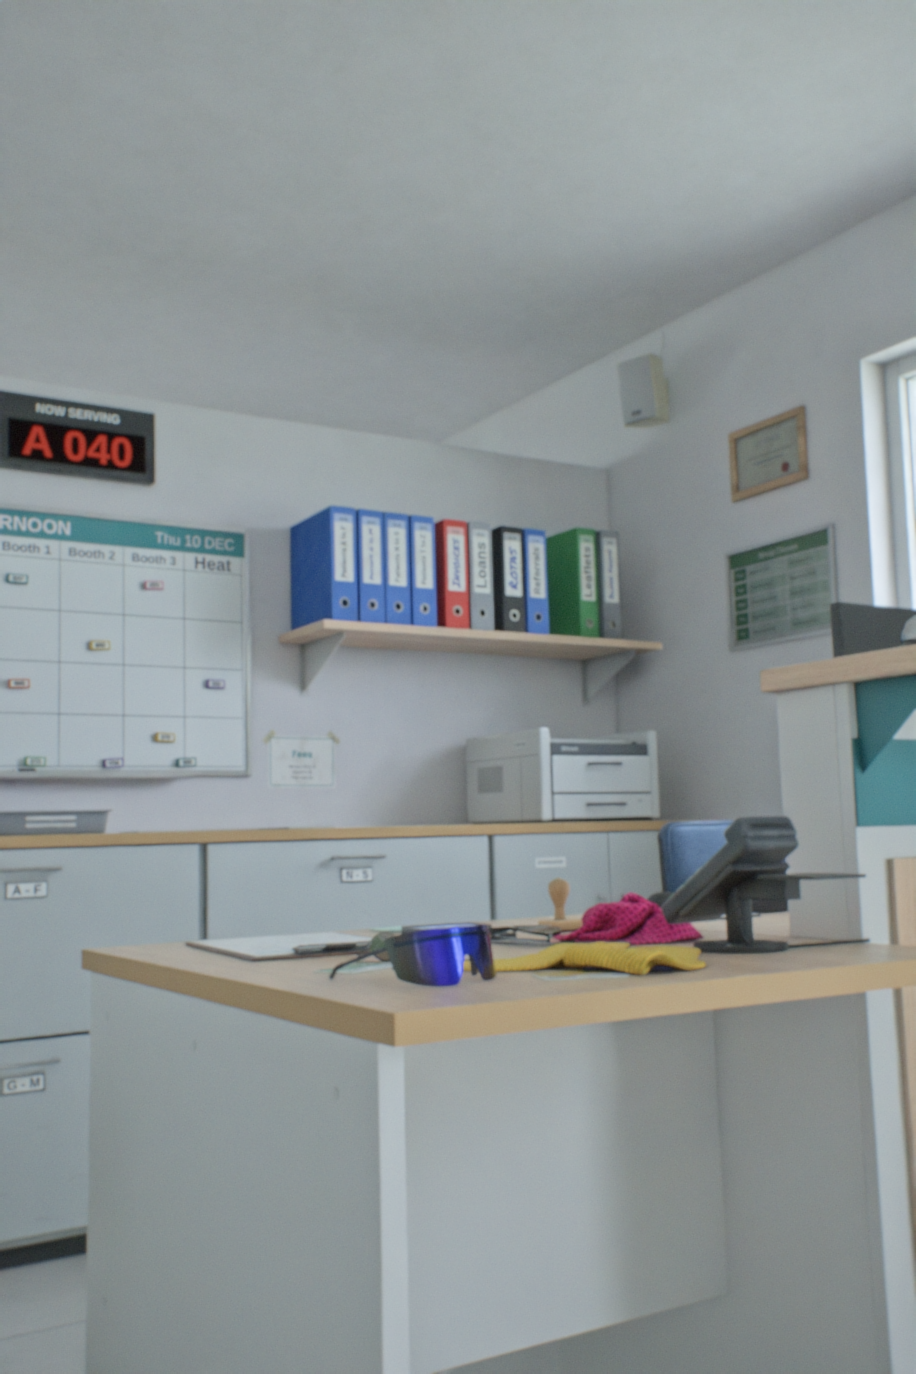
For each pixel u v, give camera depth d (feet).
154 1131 5.156
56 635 11.376
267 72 9.280
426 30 8.848
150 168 10.548
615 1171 5.699
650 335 14.275
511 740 12.554
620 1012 3.970
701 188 11.107
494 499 13.974
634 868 12.373
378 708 12.979
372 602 12.214
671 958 4.356
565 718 14.147
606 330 14.166
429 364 15.038
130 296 12.982
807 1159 5.573
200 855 10.263
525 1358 7.475
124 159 10.404
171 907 10.036
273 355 14.639
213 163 10.490
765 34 9.008
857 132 10.305
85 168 10.530
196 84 9.407
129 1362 5.288
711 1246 5.923
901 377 11.782
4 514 11.261
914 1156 5.329
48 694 11.286
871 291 11.709
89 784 11.431
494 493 13.983
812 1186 5.546
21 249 11.923
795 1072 5.645
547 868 11.863
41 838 9.573
